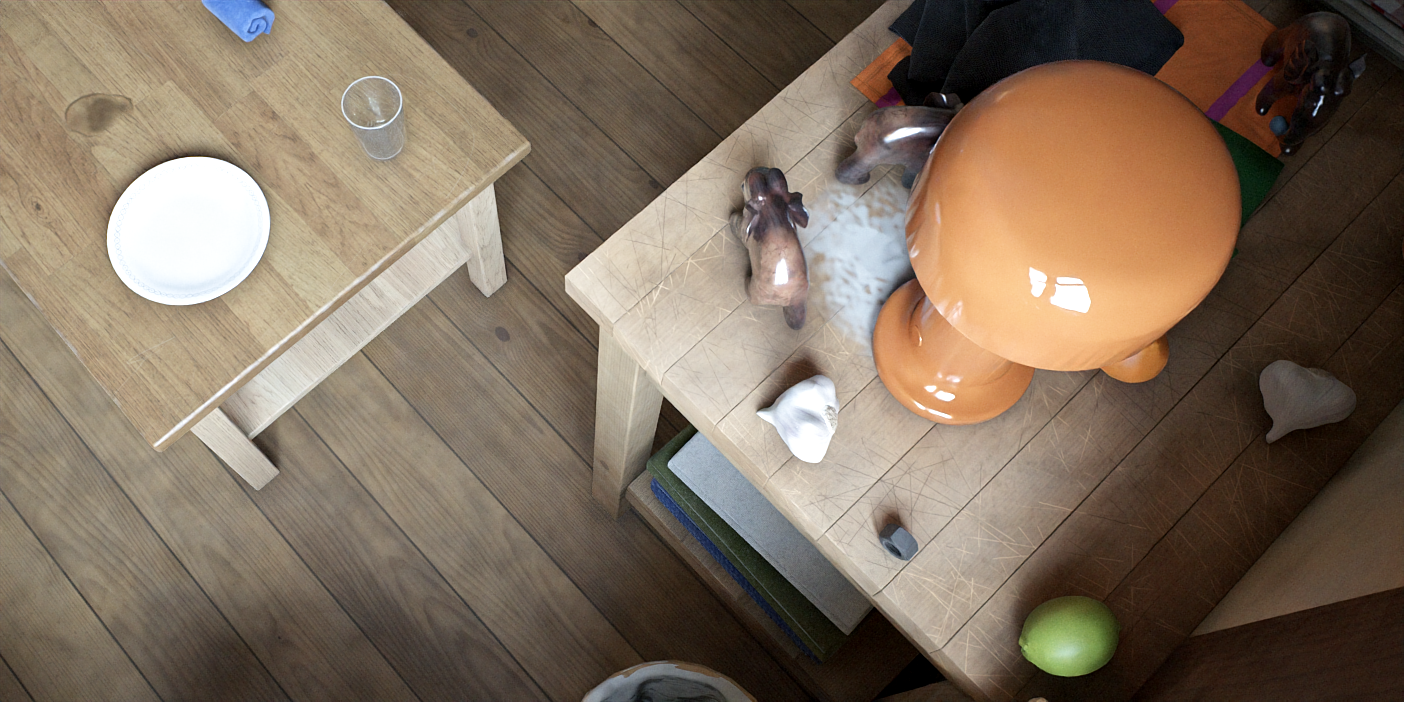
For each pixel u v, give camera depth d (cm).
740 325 101.1
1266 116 106.7
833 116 107.7
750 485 144.6
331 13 156.8
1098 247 68.3
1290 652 72.6
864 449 97.2
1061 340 71.6
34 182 149.2
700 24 208.0
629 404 124.1
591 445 182.7
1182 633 91.7
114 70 154.5
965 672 91.1
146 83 153.7
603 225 195.3
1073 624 86.2
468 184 147.8
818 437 92.4
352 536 178.7
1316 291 101.0
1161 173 69.3
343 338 173.7
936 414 96.3
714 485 144.9
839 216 104.2
